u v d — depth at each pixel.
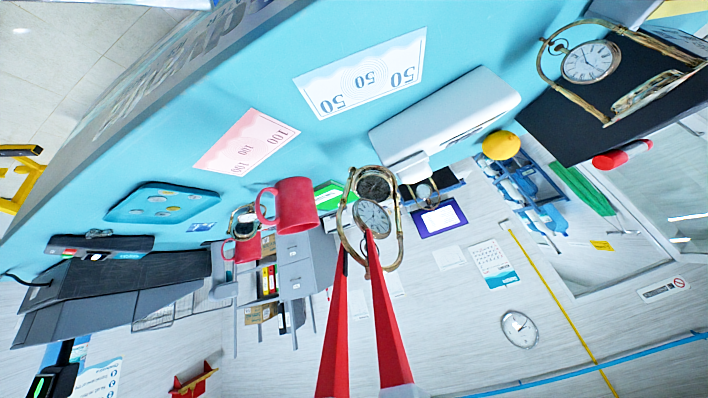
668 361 1.022
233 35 0.248
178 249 0.569
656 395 0.980
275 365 1.975
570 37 0.227
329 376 0.075
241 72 0.153
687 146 1.075
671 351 1.035
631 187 1.525
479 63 0.225
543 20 0.192
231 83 0.159
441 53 0.196
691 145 1.053
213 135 0.204
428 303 1.753
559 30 0.192
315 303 2.135
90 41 0.663
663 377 1.001
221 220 0.445
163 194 0.265
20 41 0.572
